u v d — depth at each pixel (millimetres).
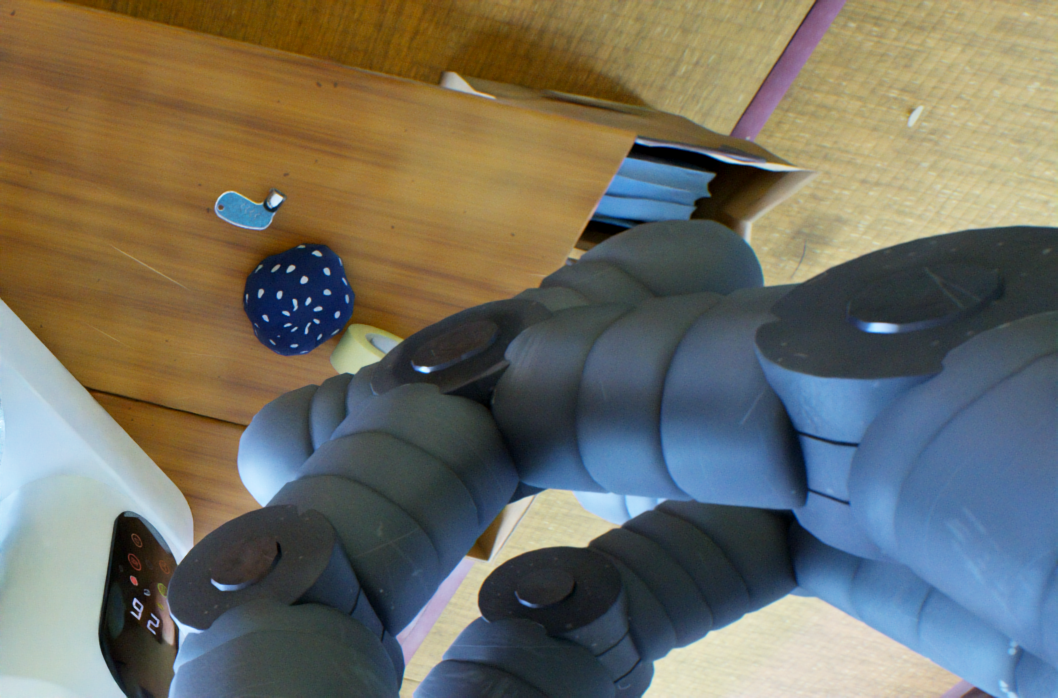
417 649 1469
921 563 52
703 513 97
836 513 62
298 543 75
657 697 1443
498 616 102
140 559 441
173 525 495
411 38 948
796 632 1321
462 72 959
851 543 62
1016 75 879
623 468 71
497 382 79
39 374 464
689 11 893
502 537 1054
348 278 447
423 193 416
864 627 1295
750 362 62
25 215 456
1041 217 949
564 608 98
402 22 940
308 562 72
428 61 958
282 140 413
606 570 98
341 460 81
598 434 71
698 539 95
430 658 1476
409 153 407
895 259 59
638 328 70
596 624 94
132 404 513
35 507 452
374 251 436
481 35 935
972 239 57
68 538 423
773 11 881
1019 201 944
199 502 547
